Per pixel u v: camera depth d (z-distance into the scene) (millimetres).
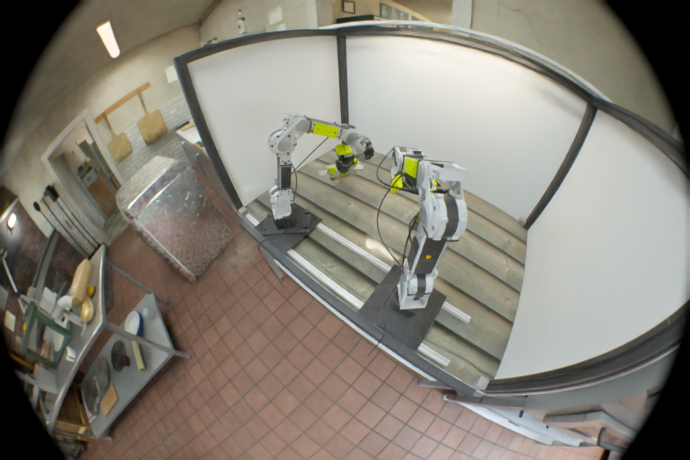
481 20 375
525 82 424
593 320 171
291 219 779
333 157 1239
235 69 552
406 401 960
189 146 1777
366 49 777
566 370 163
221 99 593
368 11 1856
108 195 2355
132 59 910
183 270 1353
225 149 741
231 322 1324
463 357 507
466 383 452
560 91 322
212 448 677
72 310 398
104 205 2331
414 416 887
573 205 406
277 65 675
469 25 425
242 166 861
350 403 982
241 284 1529
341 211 928
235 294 1472
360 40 748
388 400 977
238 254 1719
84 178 1646
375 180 1066
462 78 616
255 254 1713
